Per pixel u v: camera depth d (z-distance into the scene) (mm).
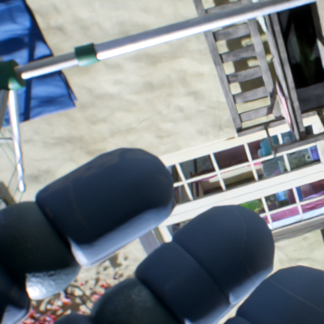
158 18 4501
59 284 77
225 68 4849
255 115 5028
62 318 73
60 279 77
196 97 4928
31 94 2146
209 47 4595
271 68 4946
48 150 4872
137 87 4759
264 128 5087
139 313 71
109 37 4492
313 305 66
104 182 79
